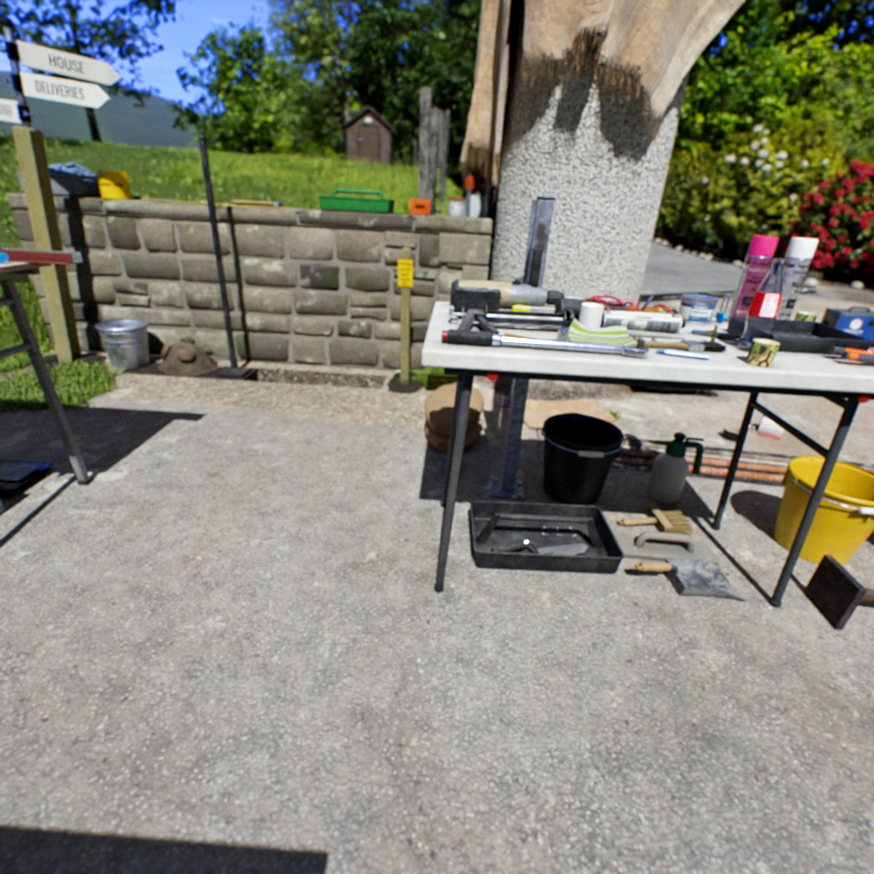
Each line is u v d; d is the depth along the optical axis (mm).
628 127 2380
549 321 1228
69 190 2901
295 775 956
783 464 2327
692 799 952
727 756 1031
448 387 2375
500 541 1646
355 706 1092
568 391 2941
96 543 1544
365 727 1050
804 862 867
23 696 1076
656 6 2030
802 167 10588
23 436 2164
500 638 1283
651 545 1643
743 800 955
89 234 2963
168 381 2863
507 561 1503
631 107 2346
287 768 967
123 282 3084
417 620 1324
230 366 3106
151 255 3011
